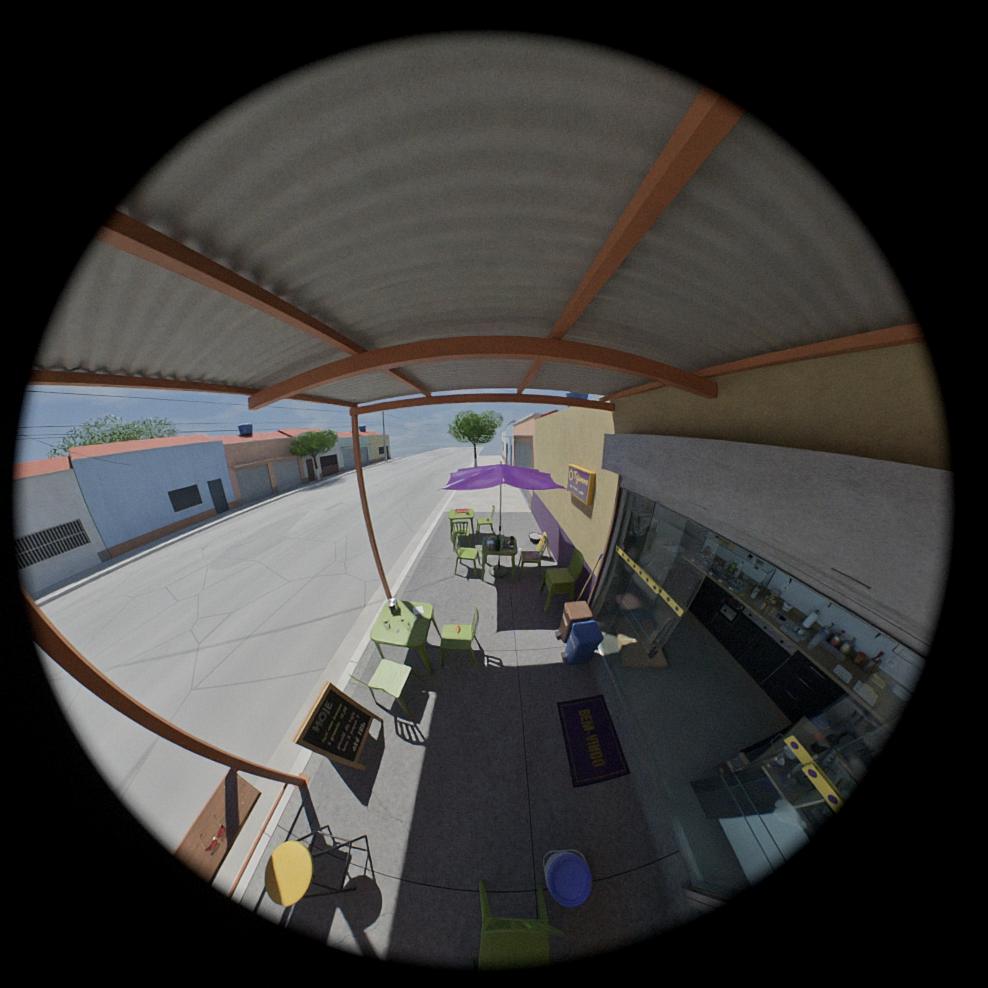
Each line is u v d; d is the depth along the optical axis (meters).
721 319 0.346
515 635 2.612
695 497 0.823
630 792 0.558
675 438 0.951
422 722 1.385
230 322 0.288
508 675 1.992
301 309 0.412
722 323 0.356
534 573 4.069
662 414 1.288
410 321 0.697
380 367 0.839
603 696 1.530
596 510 2.656
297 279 0.278
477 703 1.644
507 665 2.135
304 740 0.612
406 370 1.359
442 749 1.134
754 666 0.935
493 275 0.452
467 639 2.148
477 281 0.472
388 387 1.740
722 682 1.094
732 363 0.502
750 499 0.486
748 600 1.344
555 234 0.259
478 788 0.803
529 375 1.386
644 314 0.509
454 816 0.576
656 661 1.674
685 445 0.875
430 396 2.086
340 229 0.190
